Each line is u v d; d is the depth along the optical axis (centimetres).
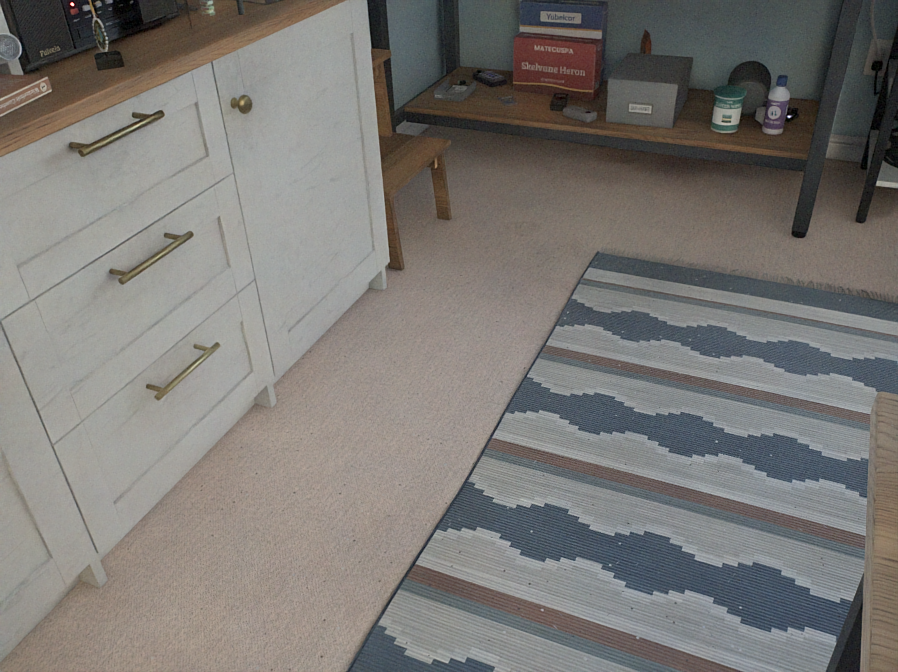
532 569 142.9
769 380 183.7
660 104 252.4
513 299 216.6
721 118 248.4
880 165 233.3
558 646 130.2
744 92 244.8
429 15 308.5
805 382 182.6
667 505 153.9
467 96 286.7
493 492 158.4
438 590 139.9
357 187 195.8
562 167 286.6
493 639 131.6
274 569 145.5
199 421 157.4
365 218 202.7
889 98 223.3
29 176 111.2
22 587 125.0
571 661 127.9
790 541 145.9
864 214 242.4
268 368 175.0
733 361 190.0
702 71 287.7
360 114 189.1
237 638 134.1
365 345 201.6
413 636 132.6
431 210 262.3
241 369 167.3
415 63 306.0
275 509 157.5
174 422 151.2
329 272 191.9
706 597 136.7
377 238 209.1
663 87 249.0
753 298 211.8
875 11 256.7
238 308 160.8
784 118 245.6
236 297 159.5
